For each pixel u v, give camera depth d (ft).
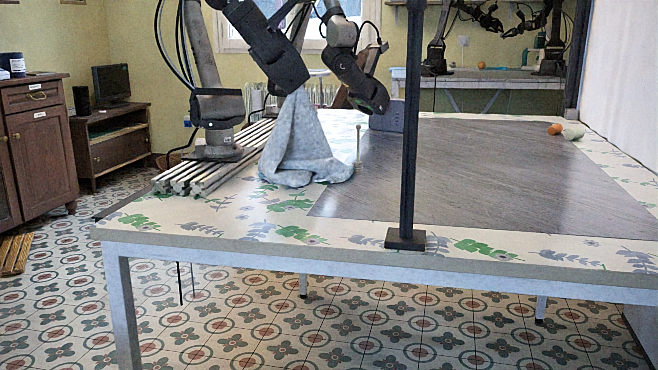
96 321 6.933
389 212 3.019
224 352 6.277
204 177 3.409
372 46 4.888
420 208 3.085
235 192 3.391
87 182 13.030
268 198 3.274
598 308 7.245
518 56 11.407
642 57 4.180
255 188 3.474
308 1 3.365
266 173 3.492
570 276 2.358
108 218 2.938
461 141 4.848
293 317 7.026
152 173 13.815
